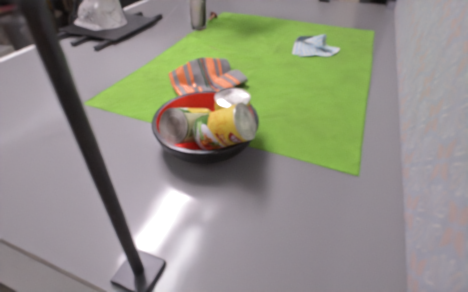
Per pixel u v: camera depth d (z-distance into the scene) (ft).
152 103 2.736
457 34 1.718
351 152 2.216
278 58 3.526
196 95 2.441
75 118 0.840
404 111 2.469
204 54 3.608
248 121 1.902
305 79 3.116
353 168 2.084
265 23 4.525
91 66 3.341
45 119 2.534
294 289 1.437
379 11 5.052
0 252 3.330
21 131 2.402
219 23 4.488
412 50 2.797
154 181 1.983
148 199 1.864
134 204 1.833
